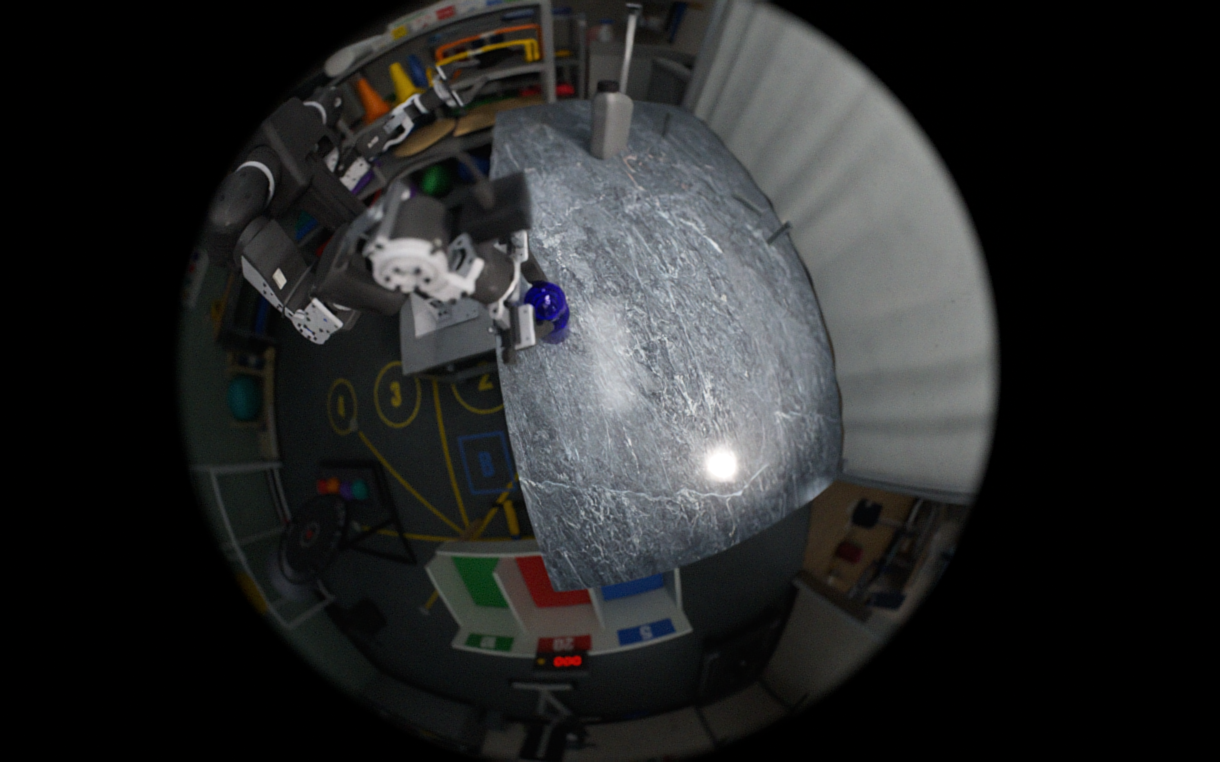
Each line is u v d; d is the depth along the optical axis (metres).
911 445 0.173
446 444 1.103
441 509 1.048
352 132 0.406
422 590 0.933
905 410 0.204
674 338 0.427
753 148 0.442
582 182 0.479
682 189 0.486
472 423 1.125
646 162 0.499
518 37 0.872
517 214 0.121
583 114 0.541
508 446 1.115
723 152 0.532
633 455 0.397
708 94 0.440
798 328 0.441
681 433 0.404
